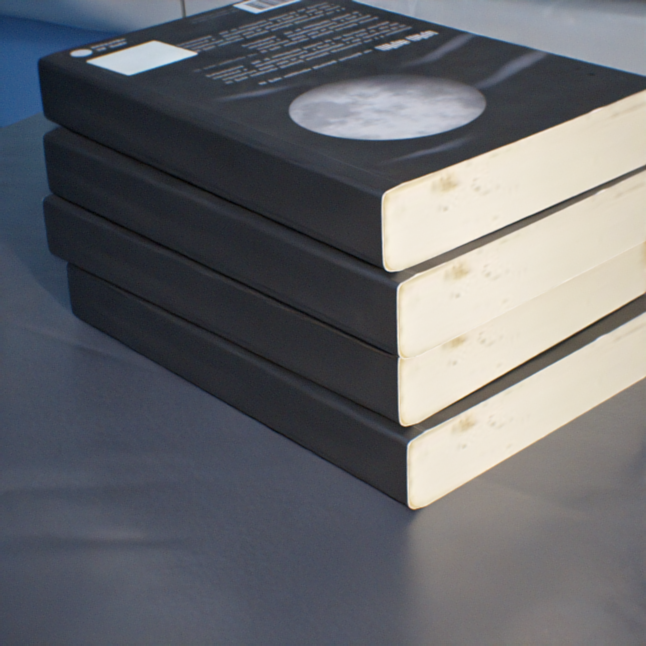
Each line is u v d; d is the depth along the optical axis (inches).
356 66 20.93
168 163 20.10
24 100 57.71
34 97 57.29
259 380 20.08
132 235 21.39
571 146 18.63
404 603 16.95
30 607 17.31
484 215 17.97
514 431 19.41
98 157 21.31
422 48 21.51
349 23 22.83
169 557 18.00
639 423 20.03
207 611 17.04
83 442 20.48
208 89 20.32
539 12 41.07
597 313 20.42
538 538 17.88
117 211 21.32
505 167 17.93
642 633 16.24
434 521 18.33
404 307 17.21
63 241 22.81
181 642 16.58
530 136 18.05
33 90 57.15
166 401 21.33
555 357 19.68
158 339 21.83
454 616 16.69
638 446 19.53
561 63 20.48
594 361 20.15
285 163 17.98
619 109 19.02
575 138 18.63
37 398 21.64
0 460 20.20
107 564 17.95
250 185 18.71
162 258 20.88
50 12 52.21
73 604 17.31
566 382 19.86
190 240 20.07
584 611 16.63
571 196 19.02
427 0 43.01
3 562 18.12
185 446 20.22
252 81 20.55
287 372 19.72
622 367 20.66
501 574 17.31
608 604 16.71
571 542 17.77
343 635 16.52
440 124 18.61
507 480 19.02
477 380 18.96
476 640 16.30
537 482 18.94
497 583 17.17
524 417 19.46
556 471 19.13
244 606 17.08
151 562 17.94
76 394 21.67
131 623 16.93
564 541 17.80
